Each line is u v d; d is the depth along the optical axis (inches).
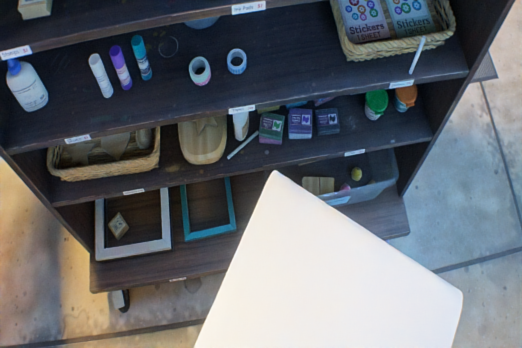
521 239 64.60
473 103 72.36
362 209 58.67
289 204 29.71
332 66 37.83
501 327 60.33
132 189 44.83
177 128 47.04
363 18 38.95
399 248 64.36
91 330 60.40
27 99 35.03
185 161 45.82
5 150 35.33
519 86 73.62
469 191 67.22
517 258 63.63
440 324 27.07
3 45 26.77
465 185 67.55
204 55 38.17
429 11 39.34
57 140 35.64
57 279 62.68
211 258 56.55
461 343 59.76
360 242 28.90
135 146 46.02
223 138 45.18
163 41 38.67
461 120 71.28
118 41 38.72
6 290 61.97
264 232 29.09
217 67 37.77
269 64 37.87
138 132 44.73
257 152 46.15
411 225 65.49
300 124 45.75
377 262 28.42
